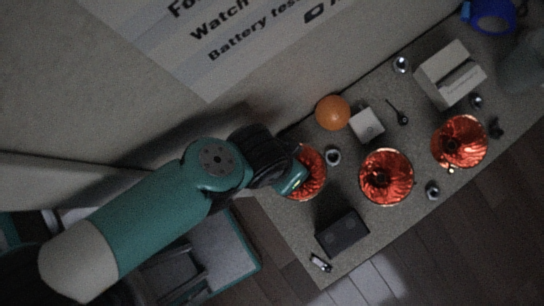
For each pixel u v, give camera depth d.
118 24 0.215
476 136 0.737
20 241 0.655
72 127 0.285
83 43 0.211
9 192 0.264
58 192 0.332
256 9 0.307
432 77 0.753
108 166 0.395
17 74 0.190
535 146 1.603
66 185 0.331
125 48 0.245
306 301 1.694
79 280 0.302
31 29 0.170
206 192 0.382
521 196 1.596
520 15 0.796
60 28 0.186
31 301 0.265
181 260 1.503
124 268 0.336
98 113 0.295
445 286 1.614
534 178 1.593
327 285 0.818
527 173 1.600
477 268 1.599
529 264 1.561
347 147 0.837
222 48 0.333
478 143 0.734
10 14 0.151
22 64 0.187
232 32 0.318
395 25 0.630
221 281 1.609
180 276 1.407
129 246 0.333
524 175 1.602
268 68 0.456
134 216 0.341
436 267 1.628
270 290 1.719
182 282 1.397
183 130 0.460
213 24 0.288
